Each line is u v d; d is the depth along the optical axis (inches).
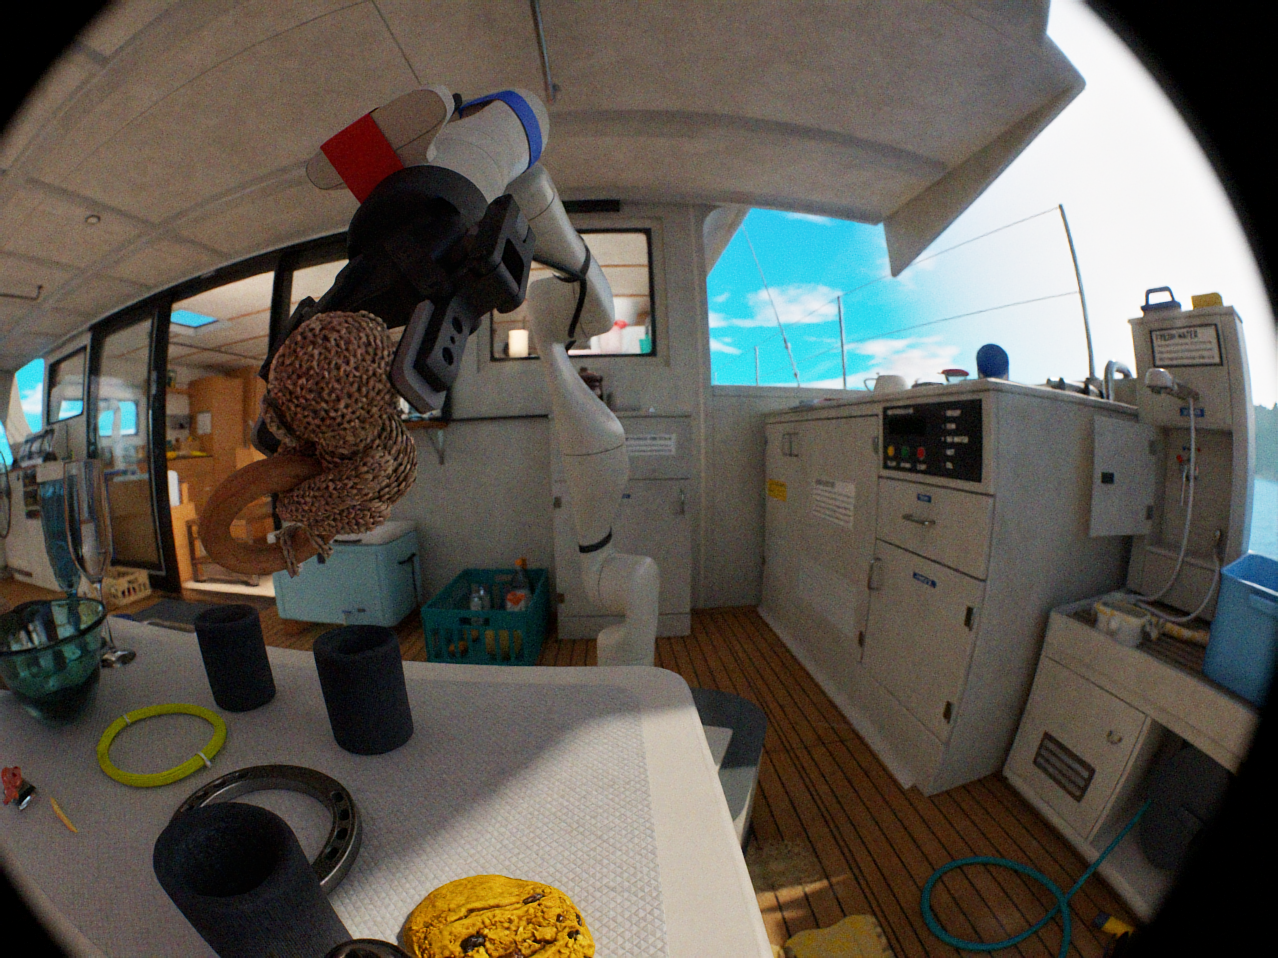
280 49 29.57
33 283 48.39
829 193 74.98
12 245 30.80
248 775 8.68
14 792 3.44
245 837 4.73
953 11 20.68
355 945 3.39
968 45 25.16
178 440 167.86
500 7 32.28
